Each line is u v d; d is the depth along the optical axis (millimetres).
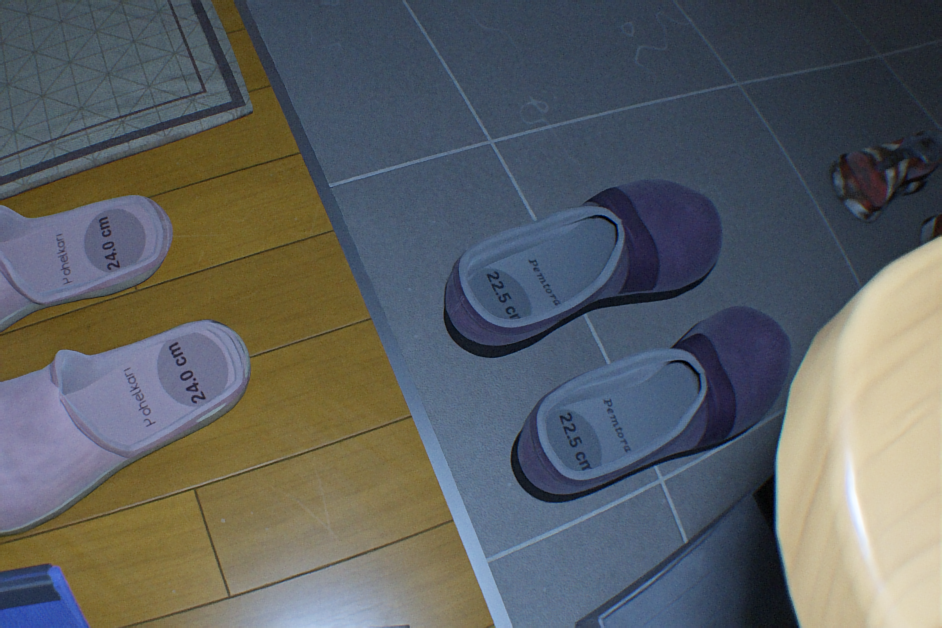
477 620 469
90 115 637
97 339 558
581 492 483
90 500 507
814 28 725
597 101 654
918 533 81
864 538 82
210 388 525
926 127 663
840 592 85
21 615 161
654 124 644
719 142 637
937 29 741
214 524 500
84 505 505
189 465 518
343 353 552
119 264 566
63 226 582
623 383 505
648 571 477
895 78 697
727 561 472
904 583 78
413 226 596
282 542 495
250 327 561
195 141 634
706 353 467
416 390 539
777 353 492
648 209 528
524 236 531
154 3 697
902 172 578
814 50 707
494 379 542
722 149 634
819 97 673
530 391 538
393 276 578
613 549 486
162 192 612
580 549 487
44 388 463
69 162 616
